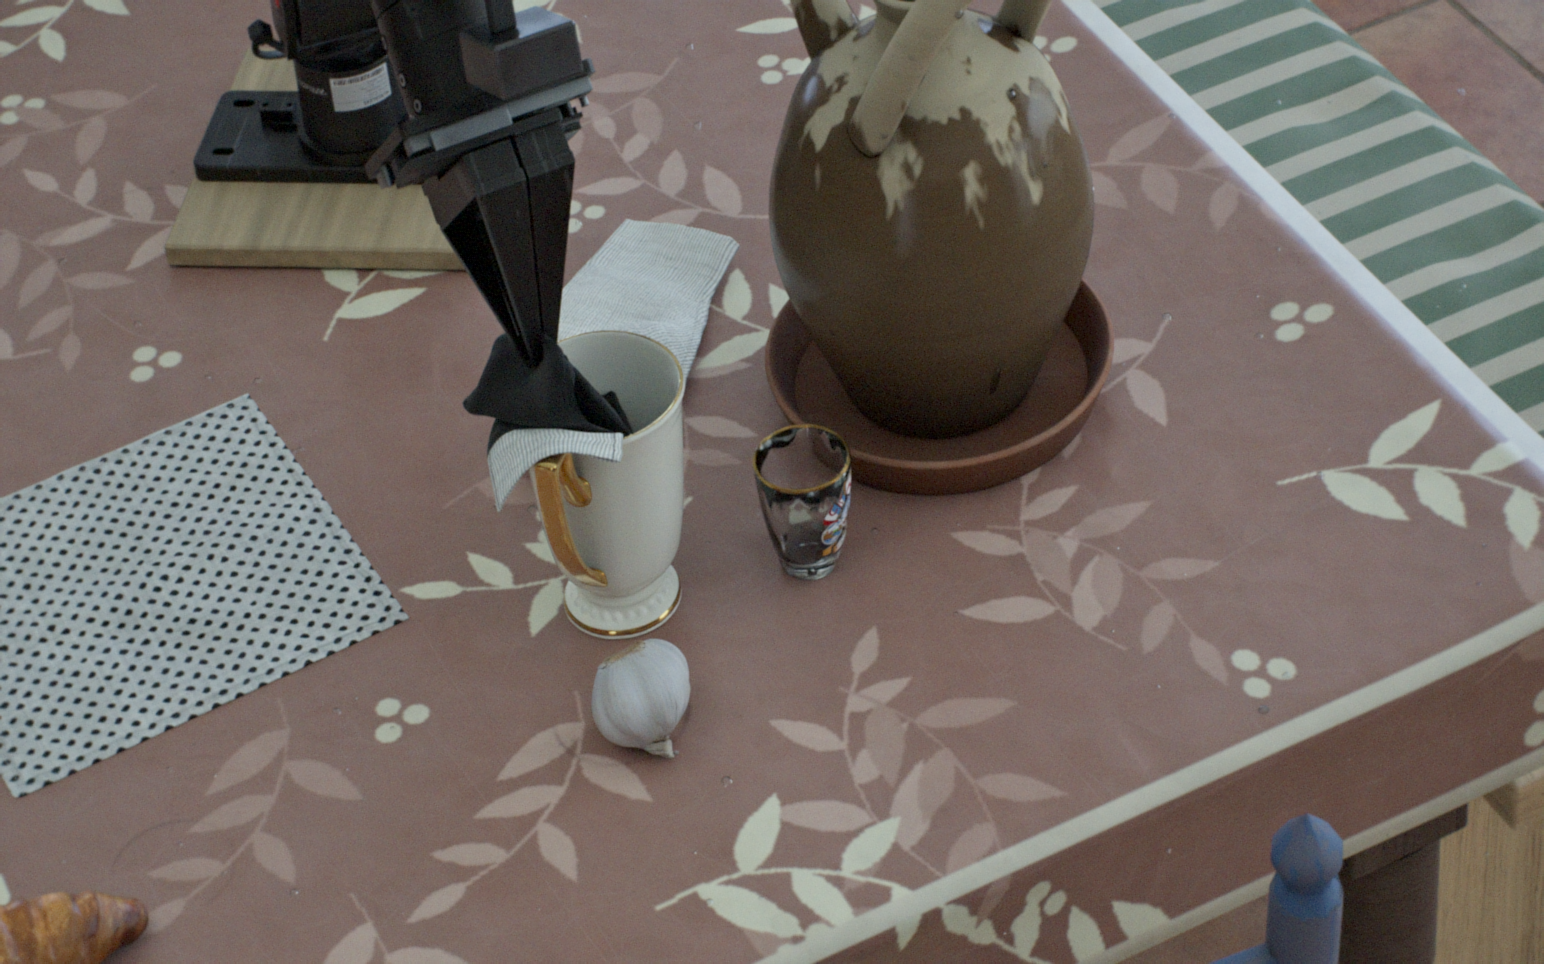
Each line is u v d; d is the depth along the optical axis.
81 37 2.276
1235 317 1.958
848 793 1.713
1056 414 1.903
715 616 1.818
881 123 1.767
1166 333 1.956
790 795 1.716
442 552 1.874
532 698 1.785
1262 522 1.835
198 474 1.937
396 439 1.947
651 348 1.785
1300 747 1.710
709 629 1.811
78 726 1.797
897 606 1.812
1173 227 2.022
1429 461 1.852
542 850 1.705
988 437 1.894
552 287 1.712
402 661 1.813
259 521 1.902
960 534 1.849
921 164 1.781
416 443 1.943
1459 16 3.562
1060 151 1.816
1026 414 1.905
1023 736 1.730
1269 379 1.917
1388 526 1.820
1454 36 3.537
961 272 1.796
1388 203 2.472
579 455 1.732
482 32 1.636
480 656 1.811
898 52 1.738
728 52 2.200
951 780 1.712
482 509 1.897
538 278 1.706
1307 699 1.727
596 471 1.739
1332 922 1.471
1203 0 2.687
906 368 1.836
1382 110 2.561
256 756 1.771
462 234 1.730
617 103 2.169
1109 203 2.046
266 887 1.703
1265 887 1.765
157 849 1.728
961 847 1.674
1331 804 1.759
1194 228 2.018
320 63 2.076
